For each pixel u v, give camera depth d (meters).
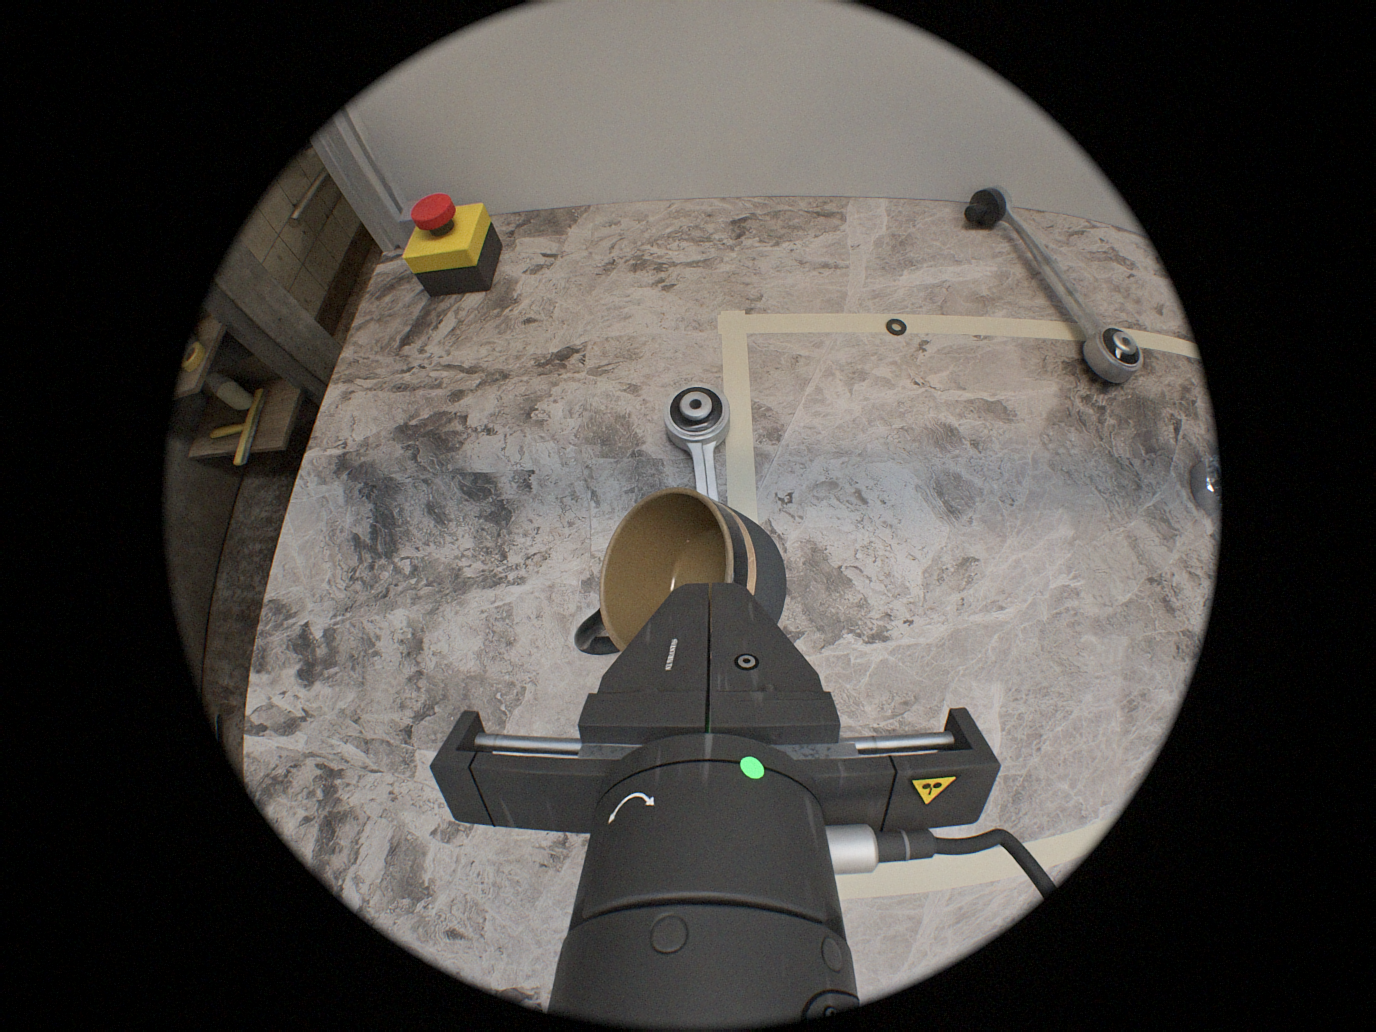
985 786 0.108
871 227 0.446
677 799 0.088
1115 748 0.264
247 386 1.229
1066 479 0.337
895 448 0.354
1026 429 0.355
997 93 0.337
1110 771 0.259
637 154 0.426
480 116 0.380
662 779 0.094
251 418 1.160
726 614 0.175
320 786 0.282
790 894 0.073
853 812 0.112
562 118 0.389
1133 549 0.313
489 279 0.435
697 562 0.299
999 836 0.097
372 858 0.265
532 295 0.433
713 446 0.342
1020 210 0.453
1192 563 0.305
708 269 0.432
